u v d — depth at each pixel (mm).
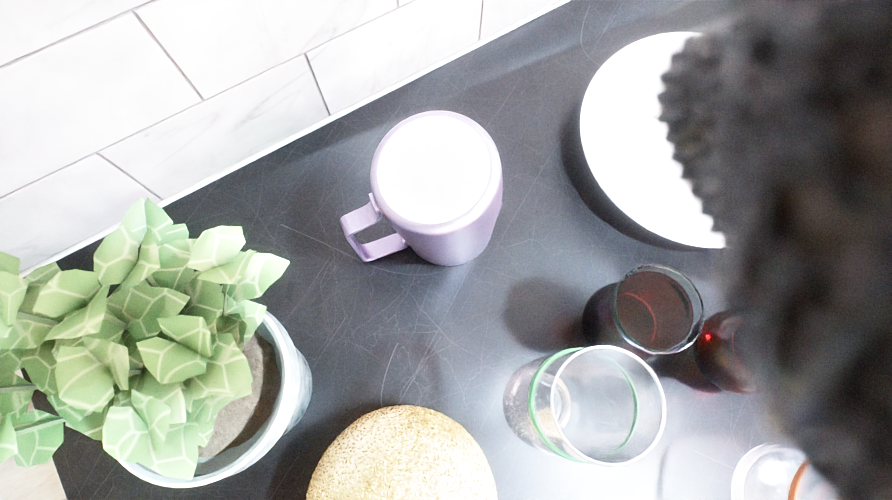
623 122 410
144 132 321
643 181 395
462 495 278
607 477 340
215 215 388
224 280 186
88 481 334
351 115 415
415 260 381
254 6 286
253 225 387
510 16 428
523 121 416
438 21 383
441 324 367
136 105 300
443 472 280
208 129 349
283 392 256
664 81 51
